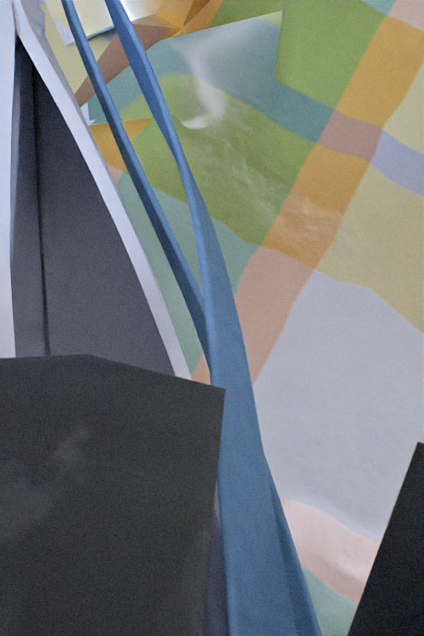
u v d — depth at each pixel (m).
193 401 0.071
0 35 0.096
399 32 0.231
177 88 0.225
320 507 0.212
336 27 0.230
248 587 0.068
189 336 0.218
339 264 0.222
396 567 0.072
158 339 0.123
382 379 0.218
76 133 0.099
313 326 0.220
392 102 0.228
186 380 0.075
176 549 0.053
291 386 0.217
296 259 0.222
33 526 0.051
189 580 0.050
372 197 0.225
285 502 0.211
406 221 0.225
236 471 0.074
